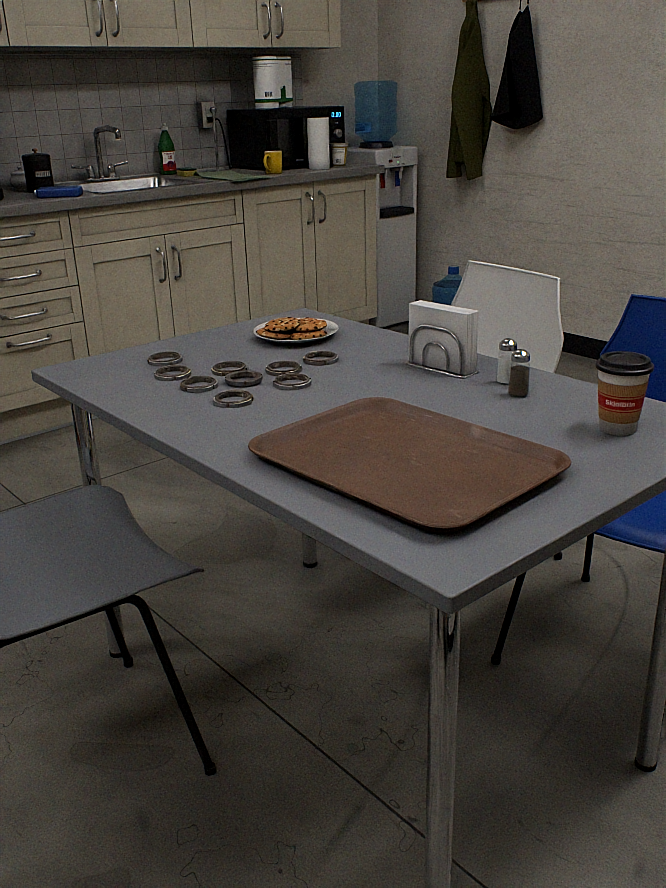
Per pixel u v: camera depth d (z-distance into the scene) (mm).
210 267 3693
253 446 1331
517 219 4276
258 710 1876
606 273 3977
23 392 3291
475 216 4473
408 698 1898
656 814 1580
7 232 3091
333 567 2425
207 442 1406
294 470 1247
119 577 1530
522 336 2297
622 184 3794
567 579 2331
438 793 1178
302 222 3941
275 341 1903
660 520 1678
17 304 3180
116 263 3402
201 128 4101
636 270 3856
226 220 3670
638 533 1647
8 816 1621
